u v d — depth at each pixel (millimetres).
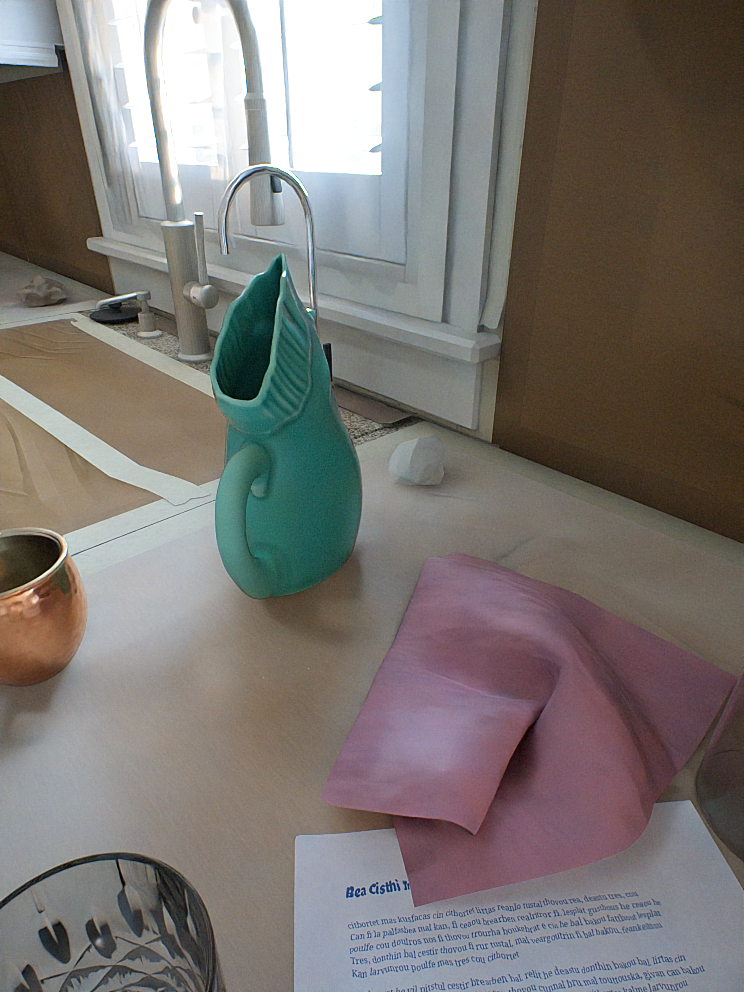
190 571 509
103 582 496
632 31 471
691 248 482
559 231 570
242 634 444
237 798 334
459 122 604
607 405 595
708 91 443
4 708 387
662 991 258
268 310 434
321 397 435
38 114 1351
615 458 608
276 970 265
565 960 267
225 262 985
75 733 371
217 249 984
